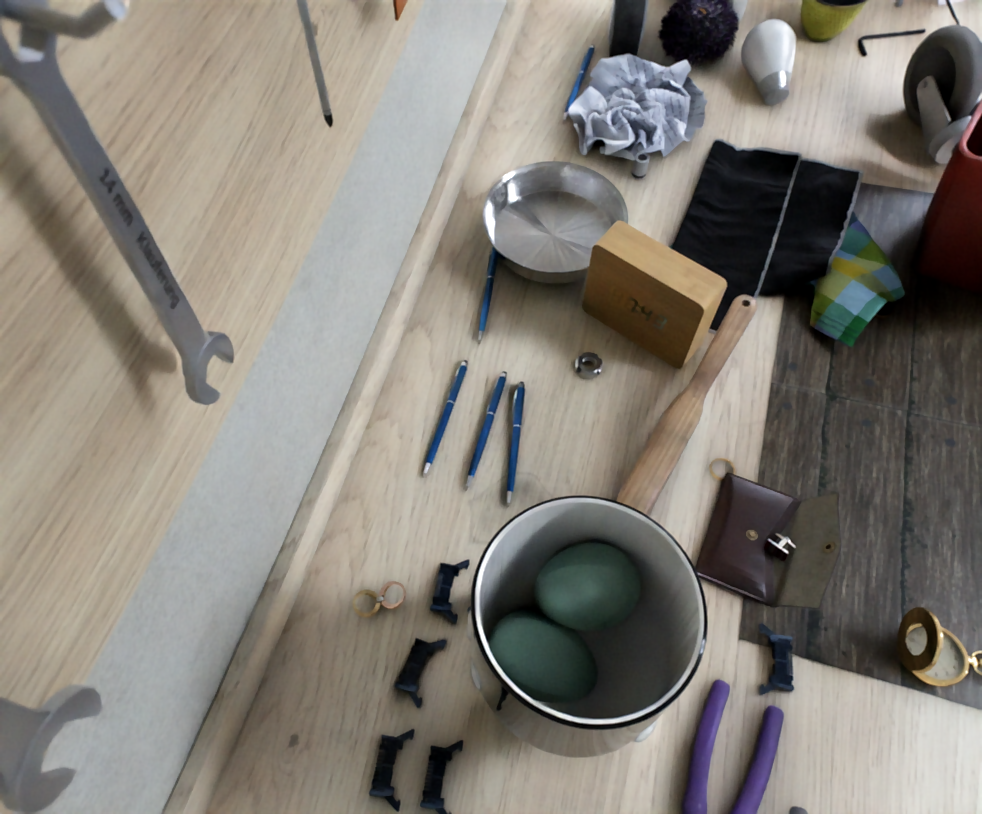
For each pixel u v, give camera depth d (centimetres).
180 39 34.3
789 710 67.8
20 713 30.2
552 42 106.5
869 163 96.6
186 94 35.3
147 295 31.5
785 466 78.1
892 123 99.5
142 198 33.9
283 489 65.9
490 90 98.2
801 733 67.0
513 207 92.0
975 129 89.3
